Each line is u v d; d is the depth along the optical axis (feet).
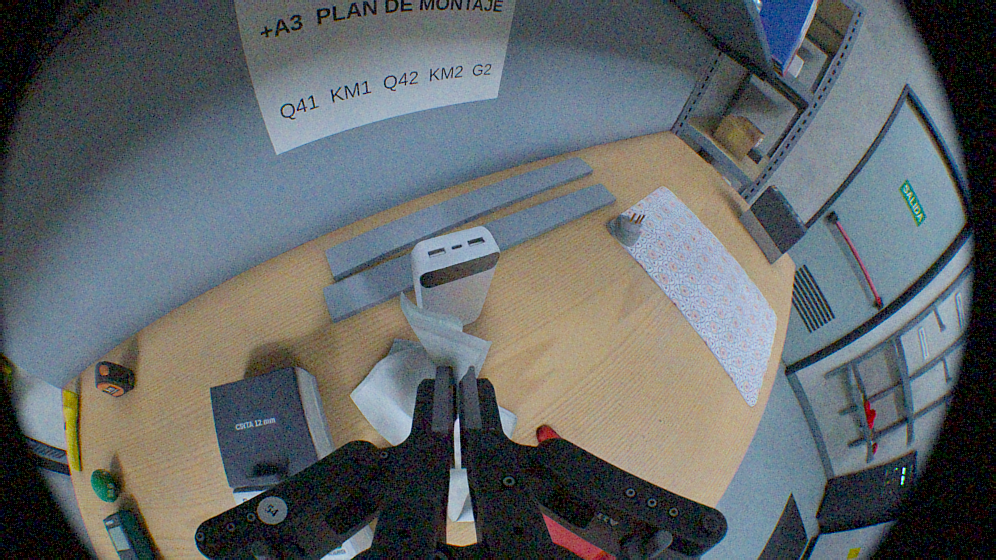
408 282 1.122
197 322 0.853
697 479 0.752
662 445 0.862
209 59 0.406
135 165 0.396
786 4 0.512
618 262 1.389
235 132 0.632
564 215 1.468
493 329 1.100
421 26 0.744
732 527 2.082
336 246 1.166
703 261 1.503
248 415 0.589
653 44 1.364
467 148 1.362
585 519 0.175
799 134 1.472
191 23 0.285
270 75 0.583
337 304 1.018
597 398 0.977
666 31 1.297
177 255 0.722
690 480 0.754
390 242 1.219
